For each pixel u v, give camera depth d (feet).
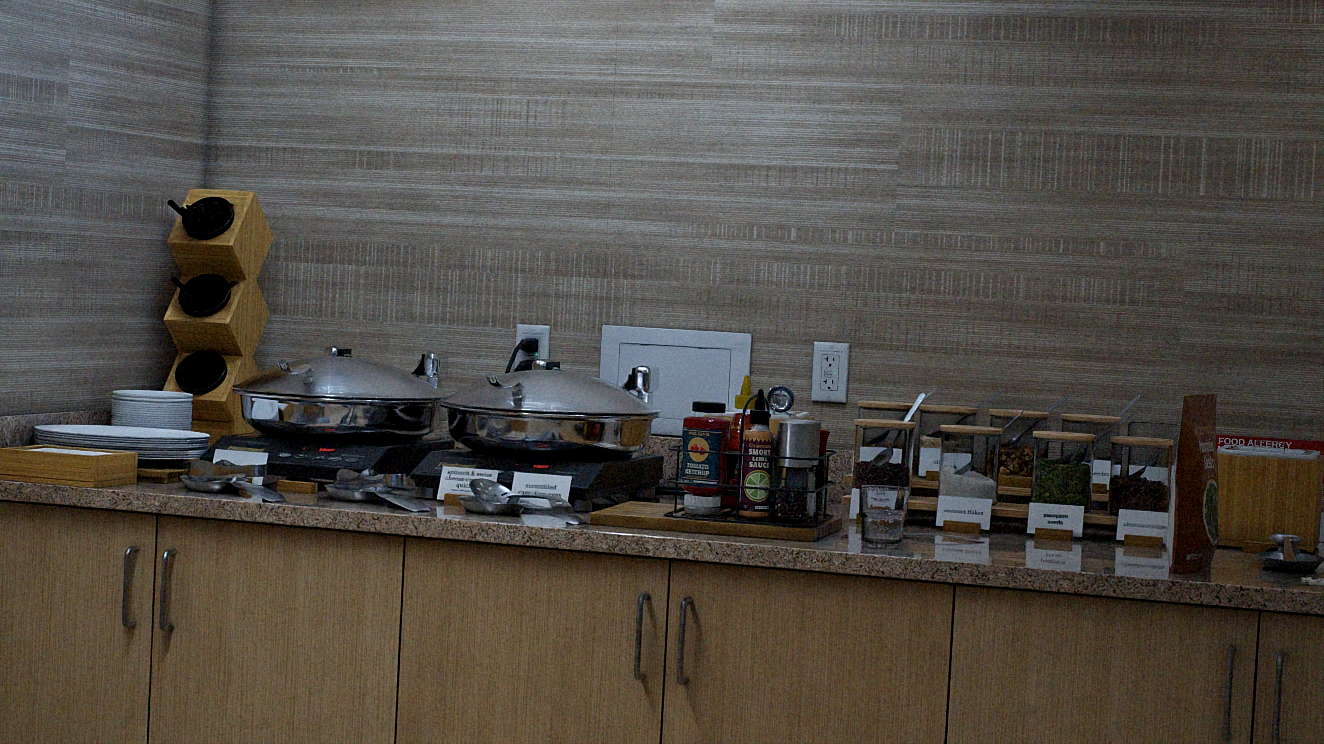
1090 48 15.249
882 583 12.803
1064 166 15.311
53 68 15.199
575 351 16.302
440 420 16.579
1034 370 15.390
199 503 13.894
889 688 12.802
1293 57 14.882
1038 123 15.354
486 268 16.481
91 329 15.804
